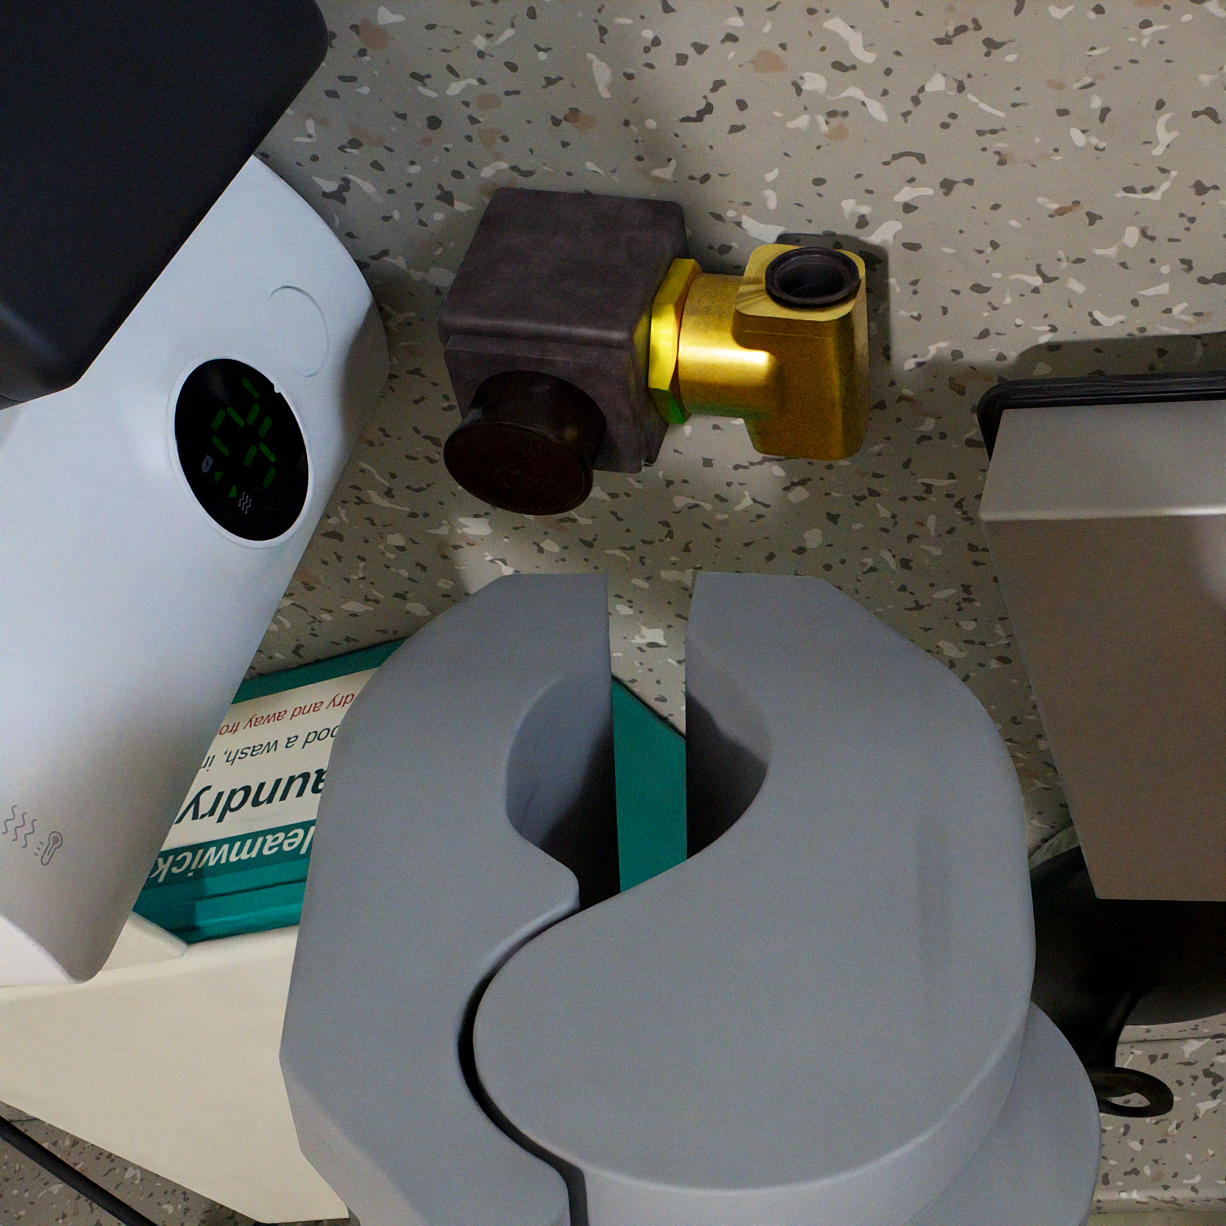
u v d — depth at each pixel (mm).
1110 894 444
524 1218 164
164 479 335
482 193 370
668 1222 171
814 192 359
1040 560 346
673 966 187
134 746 329
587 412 352
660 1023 181
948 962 190
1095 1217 632
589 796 246
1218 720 380
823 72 336
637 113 349
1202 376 339
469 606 244
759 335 351
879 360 393
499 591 249
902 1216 179
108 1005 486
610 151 357
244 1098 529
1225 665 365
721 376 358
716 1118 173
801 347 352
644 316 351
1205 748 389
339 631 503
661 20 332
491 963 187
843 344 352
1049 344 383
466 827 201
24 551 314
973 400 399
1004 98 335
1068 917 509
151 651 332
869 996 186
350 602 492
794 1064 178
